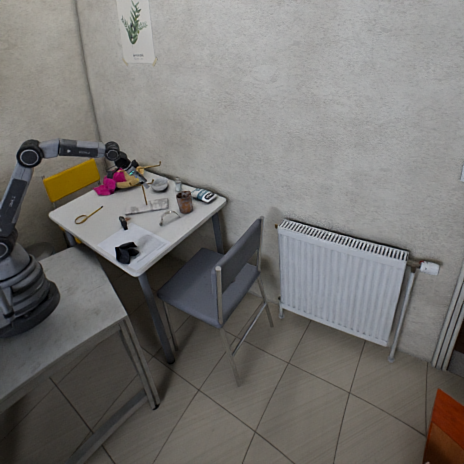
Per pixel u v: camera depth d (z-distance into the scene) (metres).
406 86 1.088
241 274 1.478
